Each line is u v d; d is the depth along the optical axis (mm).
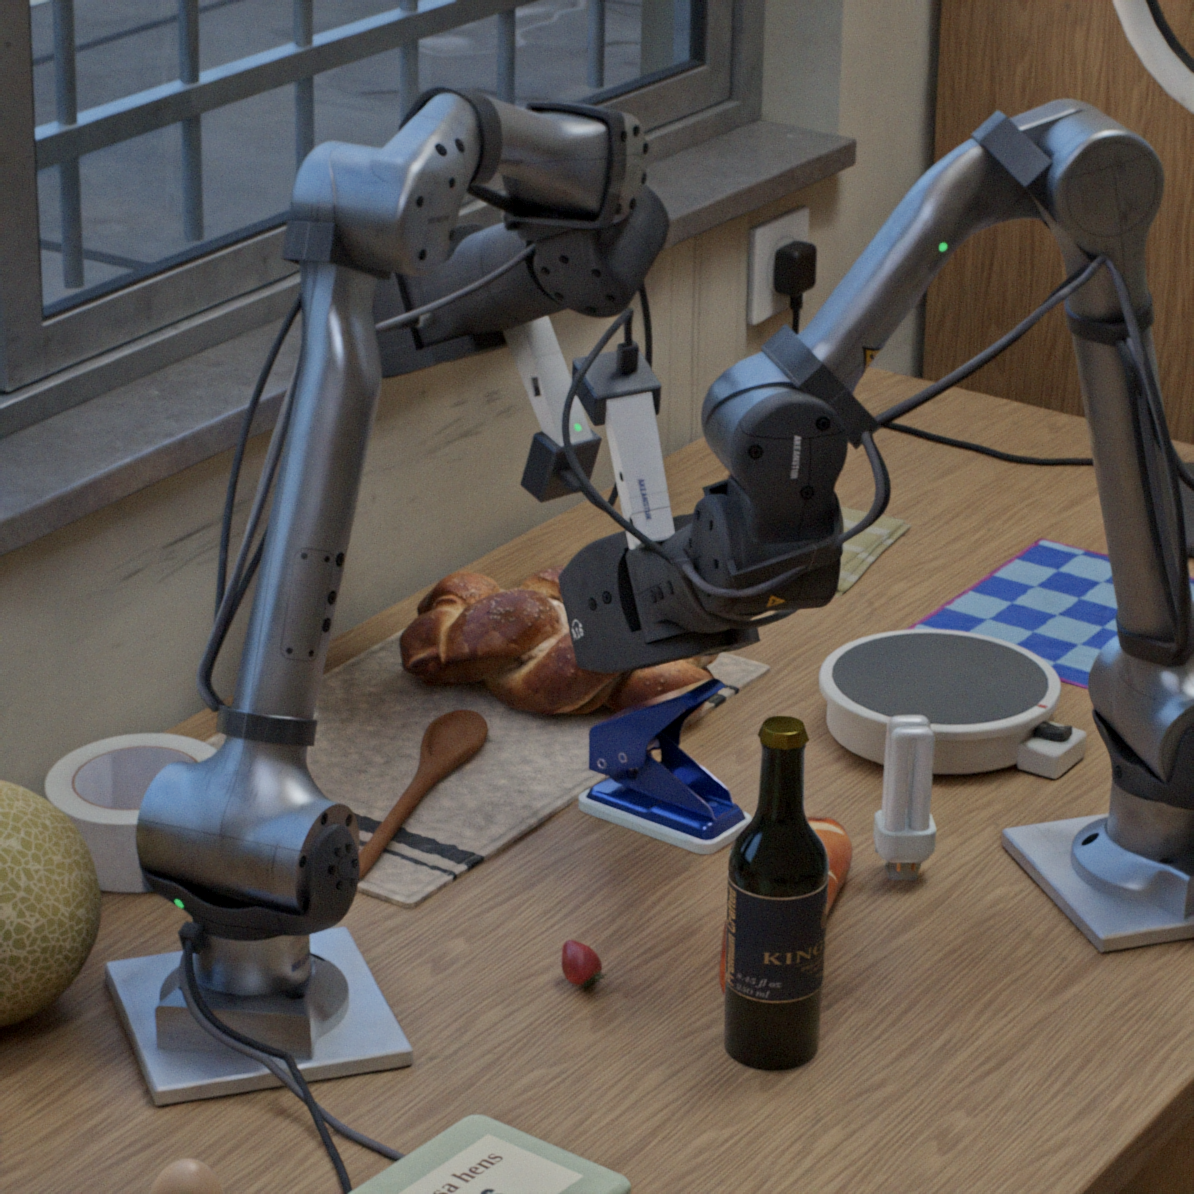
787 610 1957
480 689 2284
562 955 1937
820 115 2816
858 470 2670
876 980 1961
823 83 2802
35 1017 1896
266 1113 1815
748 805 2152
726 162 2726
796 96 2821
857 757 2217
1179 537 1868
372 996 1904
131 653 2197
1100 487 1934
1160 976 1974
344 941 1959
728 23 2777
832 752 2222
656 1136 1807
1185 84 2473
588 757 2197
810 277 2771
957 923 2023
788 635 2385
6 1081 1835
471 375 2447
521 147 1895
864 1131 1817
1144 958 1992
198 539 2225
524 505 2557
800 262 2750
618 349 1980
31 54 2077
